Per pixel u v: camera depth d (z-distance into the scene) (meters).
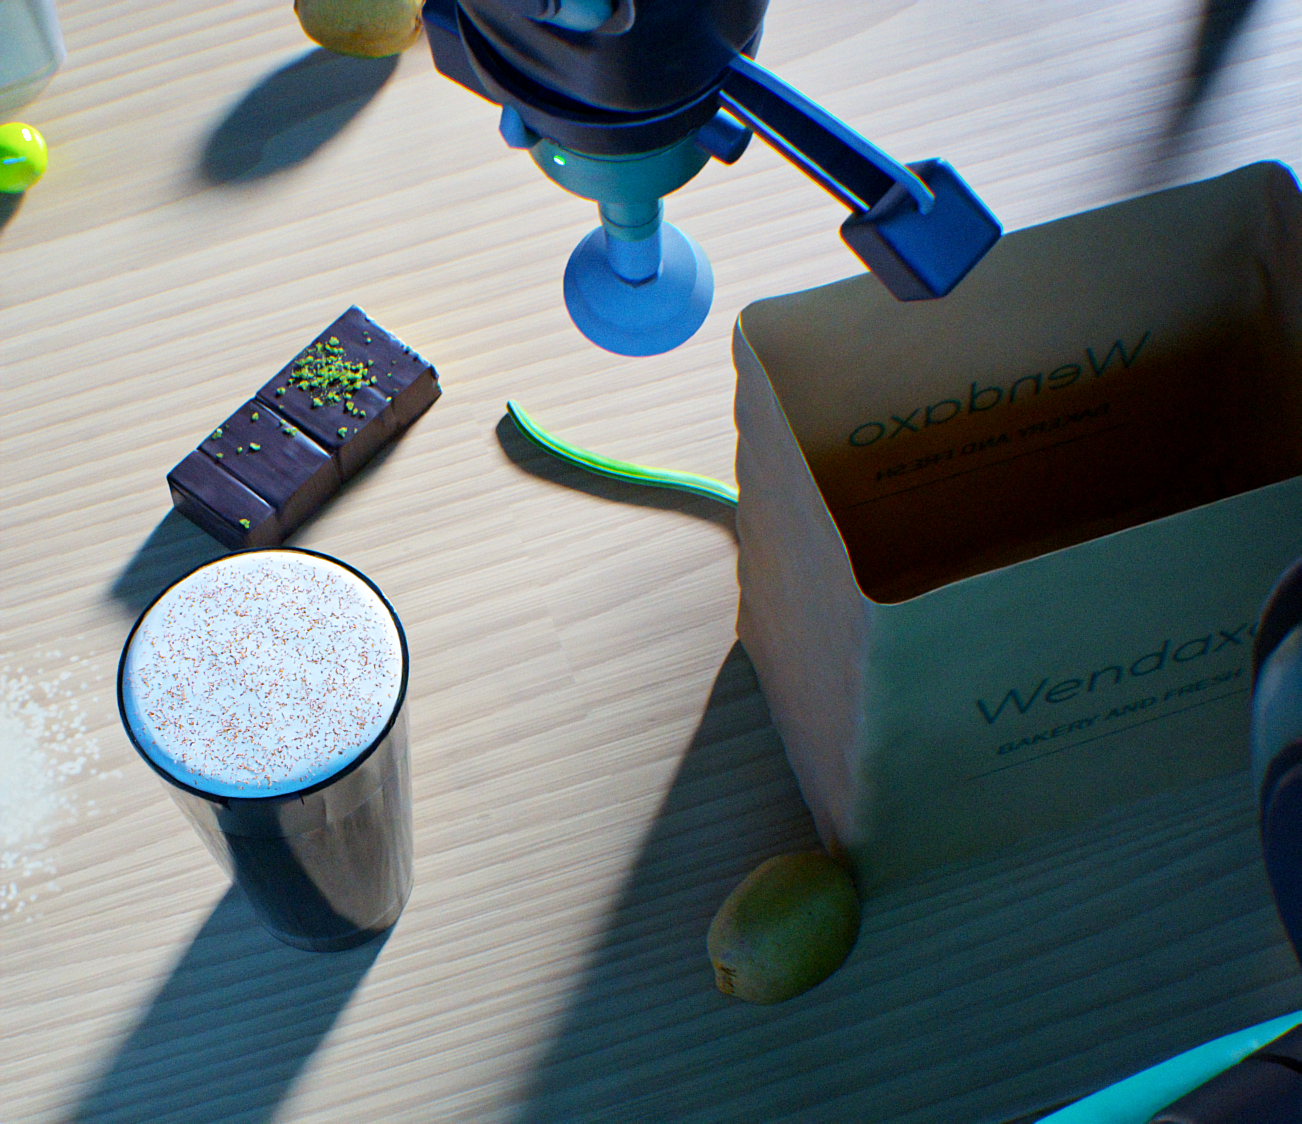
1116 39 1.026
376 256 1.025
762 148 1.023
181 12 1.107
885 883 0.862
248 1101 0.867
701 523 0.945
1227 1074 0.419
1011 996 0.842
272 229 1.040
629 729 0.910
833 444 0.830
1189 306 0.811
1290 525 0.723
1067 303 0.793
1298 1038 0.415
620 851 0.889
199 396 1.006
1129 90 1.012
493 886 0.890
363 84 1.070
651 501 0.952
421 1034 0.869
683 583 0.934
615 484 0.958
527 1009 0.867
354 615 0.774
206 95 1.081
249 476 0.959
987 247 0.543
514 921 0.883
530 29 0.521
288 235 1.037
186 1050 0.879
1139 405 0.857
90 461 0.999
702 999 0.859
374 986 0.879
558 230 1.018
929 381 0.812
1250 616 0.767
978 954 0.851
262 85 1.079
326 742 0.755
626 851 0.888
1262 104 0.999
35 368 1.025
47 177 1.072
